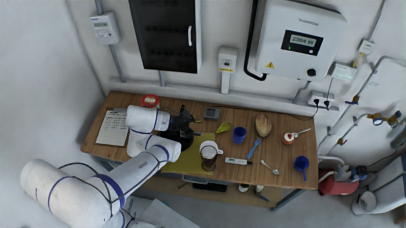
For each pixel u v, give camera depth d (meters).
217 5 0.923
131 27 1.093
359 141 1.592
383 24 0.751
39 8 0.774
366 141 1.573
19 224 0.754
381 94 1.121
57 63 1.048
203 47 1.148
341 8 0.776
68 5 0.977
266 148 1.309
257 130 1.341
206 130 1.387
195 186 1.862
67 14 1.007
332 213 1.807
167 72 1.351
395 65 0.912
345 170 1.612
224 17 0.972
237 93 1.371
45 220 0.990
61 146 1.192
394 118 1.163
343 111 1.339
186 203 1.940
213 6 0.931
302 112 1.437
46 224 0.993
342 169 1.621
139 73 1.396
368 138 1.532
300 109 1.349
